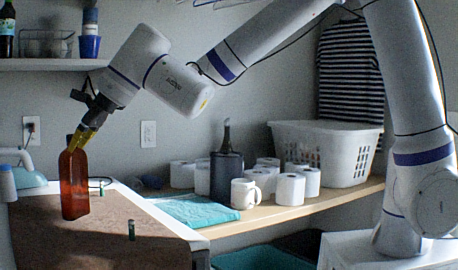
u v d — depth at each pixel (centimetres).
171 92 80.8
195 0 147.8
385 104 174.1
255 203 122.9
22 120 125.3
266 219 116.7
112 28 142.0
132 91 85.4
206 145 171.1
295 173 137.0
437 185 62.7
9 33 96.7
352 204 189.0
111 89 82.3
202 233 103.4
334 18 199.7
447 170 62.6
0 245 64.4
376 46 71.4
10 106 122.2
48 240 70.5
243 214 119.3
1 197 92.0
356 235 100.4
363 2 70.8
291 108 199.3
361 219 183.2
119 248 70.6
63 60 104.6
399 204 74.5
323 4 85.8
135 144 152.0
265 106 188.8
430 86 64.5
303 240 206.1
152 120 154.9
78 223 82.9
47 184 114.5
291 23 87.6
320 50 201.3
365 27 172.7
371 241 91.3
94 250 68.4
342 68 187.9
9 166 93.7
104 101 84.5
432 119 64.5
